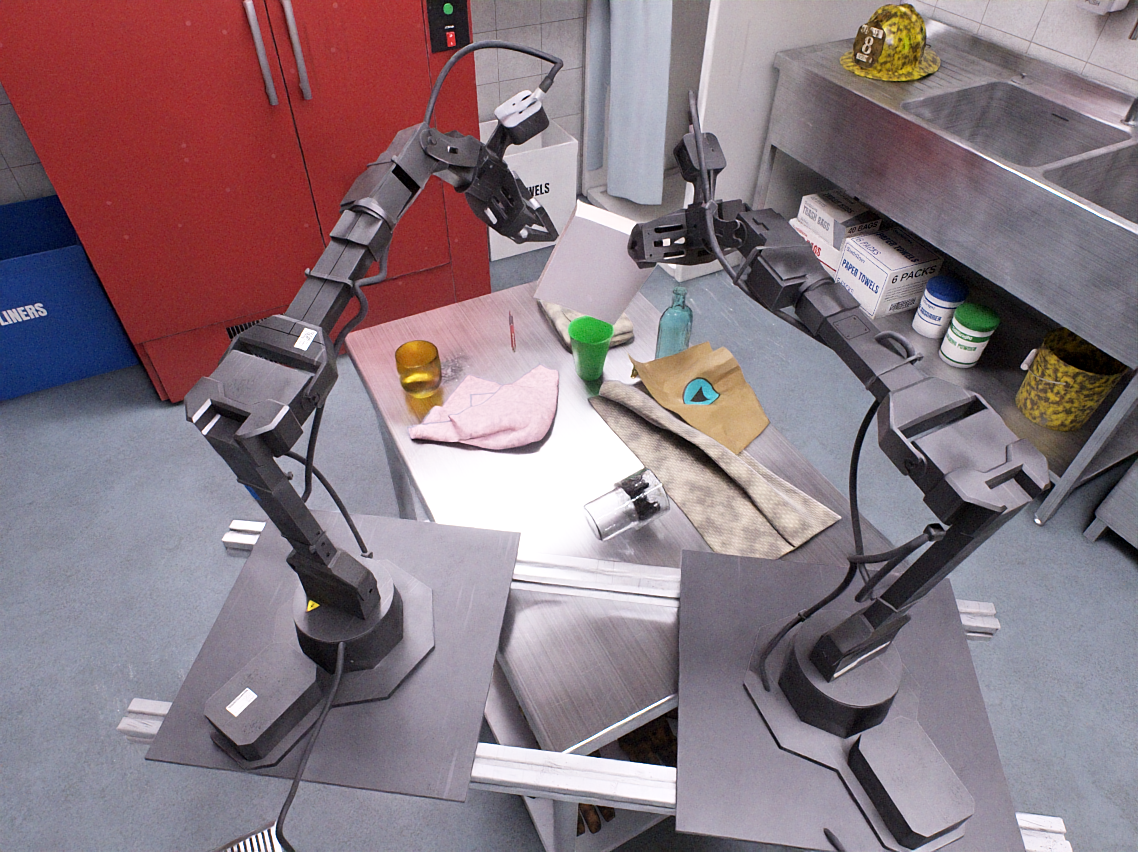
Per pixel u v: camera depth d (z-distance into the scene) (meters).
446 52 2.279
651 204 3.380
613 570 1.071
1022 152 2.467
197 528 2.245
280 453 0.673
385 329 1.523
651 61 2.968
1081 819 1.705
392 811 1.693
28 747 1.781
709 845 1.654
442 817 1.686
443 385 1.405
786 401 2.688
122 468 2.410
